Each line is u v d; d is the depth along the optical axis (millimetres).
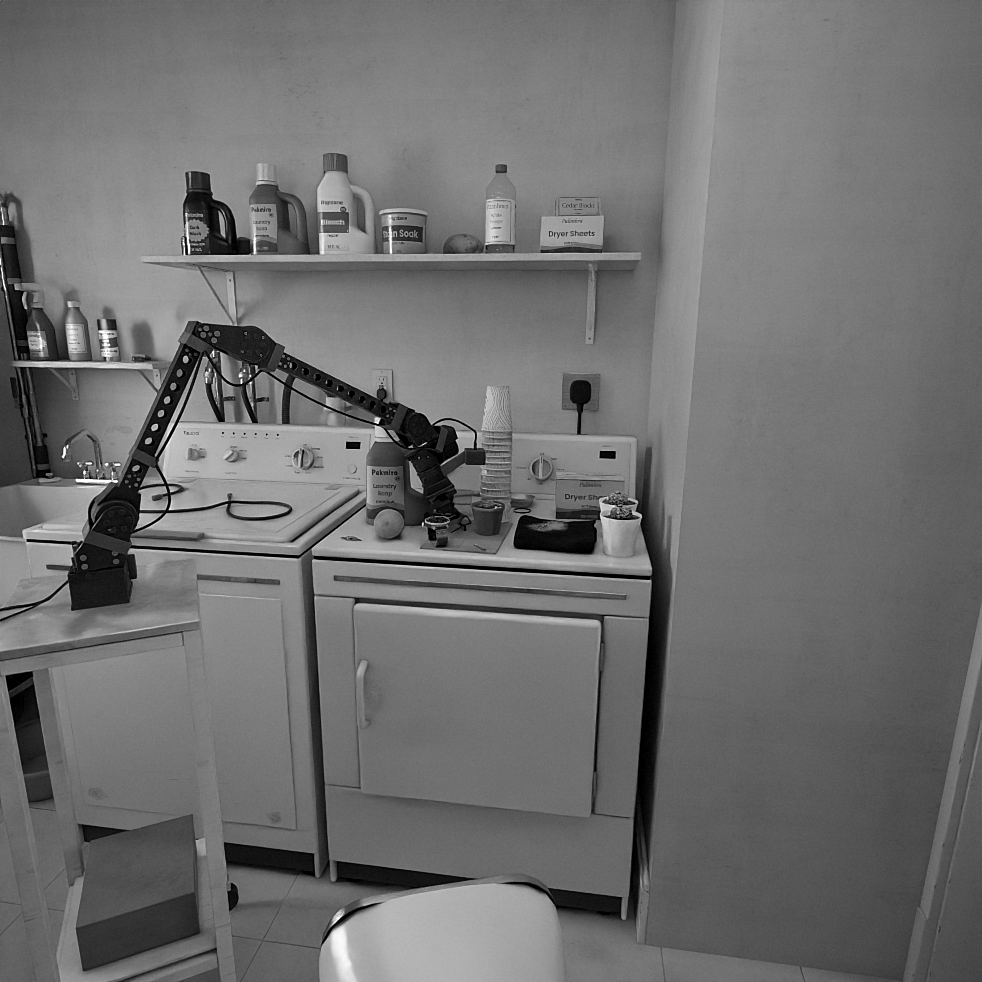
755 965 1487
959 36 1043
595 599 1386
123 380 2280
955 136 1074
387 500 1599
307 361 2169
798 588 1285
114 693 1624
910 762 1335
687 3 1542
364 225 2040
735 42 1088
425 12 1877
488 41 1871
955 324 1138
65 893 1656
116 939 1234
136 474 1178
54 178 2148
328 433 1998
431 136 1952
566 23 1833
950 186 1092
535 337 2044
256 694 1565
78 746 1680
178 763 1647
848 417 1199
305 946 1521
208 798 1192
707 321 1195
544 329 2035
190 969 1254
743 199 1141
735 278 1172
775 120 1106
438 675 1450
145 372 2261
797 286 1160
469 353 2086
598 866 1539
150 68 2023
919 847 1376
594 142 1893
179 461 2055
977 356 1145
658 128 1861
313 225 2063
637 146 1879
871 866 1402
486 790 1502
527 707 1437
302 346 2159
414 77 1921
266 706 1568
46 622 1100
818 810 1390
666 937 1519
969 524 1212
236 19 1954
